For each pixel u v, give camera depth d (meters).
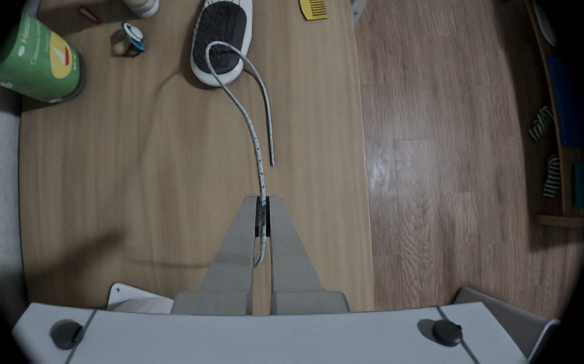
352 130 0.313
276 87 0.314
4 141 0.293
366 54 1.193
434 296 1.145
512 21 1.218
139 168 0.307
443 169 1.173
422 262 1.152
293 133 0.312
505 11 1.220
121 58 0.313
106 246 0.302
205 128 0.310
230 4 0.279
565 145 1.030
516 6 1.224
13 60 0.204
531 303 1.149
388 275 1.147
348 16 0.320
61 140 0.307
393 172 1.168
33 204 0.303
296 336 0.052
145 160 0.307
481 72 1.199
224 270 0.089
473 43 1.206
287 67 0.315
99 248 0.302
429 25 1.206
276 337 0.051
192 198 0.306
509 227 1.165
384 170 1.168
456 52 1.201
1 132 0.288
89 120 0.309
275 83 0.314
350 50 0.317
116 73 0.312
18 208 0.314
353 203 0.309
